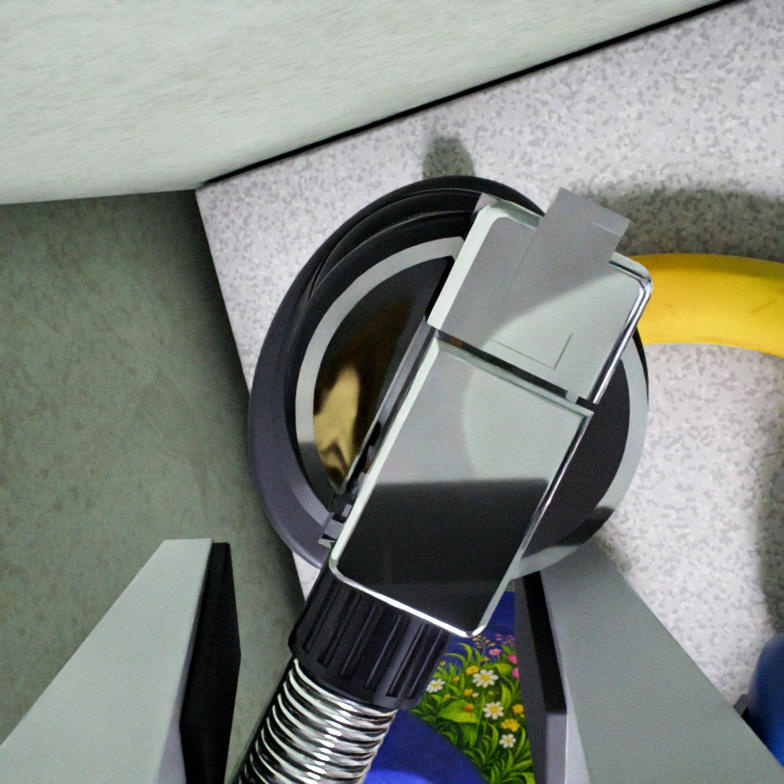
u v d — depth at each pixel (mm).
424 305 148
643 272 129
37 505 501
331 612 136
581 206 125
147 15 300
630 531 530
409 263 143
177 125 445
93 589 516
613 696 128
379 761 457
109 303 554
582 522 147
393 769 451
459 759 451
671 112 493
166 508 560
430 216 156
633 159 503
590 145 509
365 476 139
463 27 407
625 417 146
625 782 116
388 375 151
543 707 134
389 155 549
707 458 510
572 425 125
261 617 599
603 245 127
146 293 575
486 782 448
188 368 589
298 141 554
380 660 135
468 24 405
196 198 617
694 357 505
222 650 149
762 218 484
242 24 331
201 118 444
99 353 544
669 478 518
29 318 515
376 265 143
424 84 494
